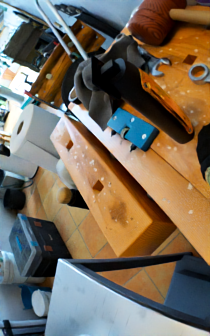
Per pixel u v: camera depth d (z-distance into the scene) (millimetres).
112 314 311
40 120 773
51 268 1552
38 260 1474
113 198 298
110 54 319
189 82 244
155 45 302
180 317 242
